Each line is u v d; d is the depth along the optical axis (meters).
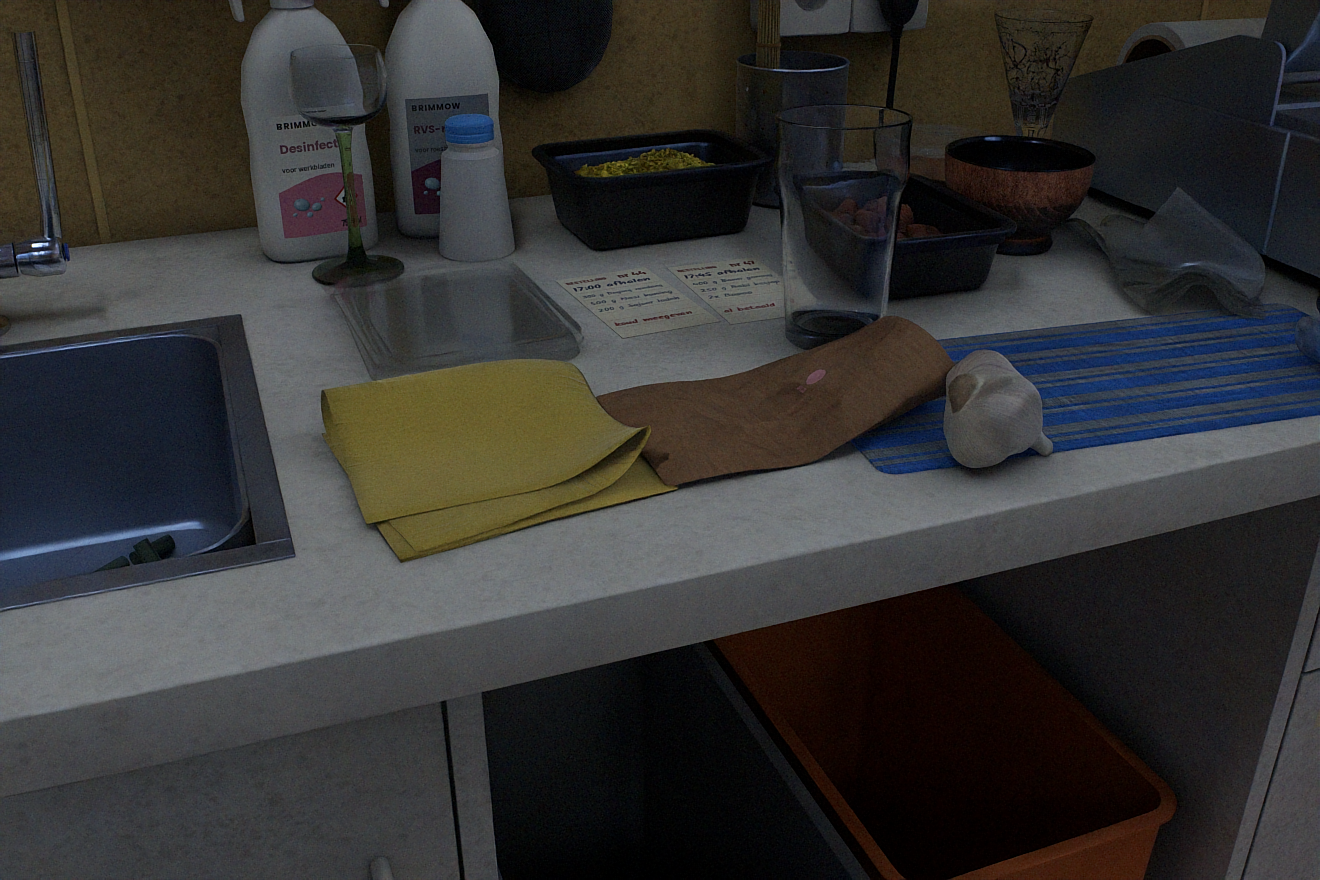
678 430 0.706
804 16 1.153
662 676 1.208
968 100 1.306
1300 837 0.949
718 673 1.079
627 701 1.282
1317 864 0.978
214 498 0.912
